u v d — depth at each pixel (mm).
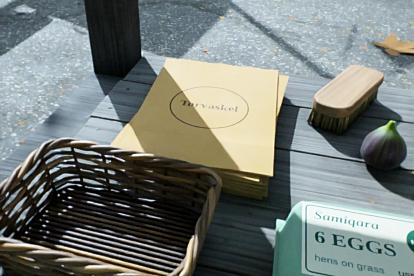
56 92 1230
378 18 1814
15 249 333
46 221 429
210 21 1729
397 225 358
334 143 568
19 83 1263
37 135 591
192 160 469
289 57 1480
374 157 508
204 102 572
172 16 1758
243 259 408
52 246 405
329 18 1798
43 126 609
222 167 461
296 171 518
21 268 358
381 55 1515
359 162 541
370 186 501
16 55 1410
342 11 1872
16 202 401
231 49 1519
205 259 407
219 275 393
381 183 506
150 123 527
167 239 415
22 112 1140
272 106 572
